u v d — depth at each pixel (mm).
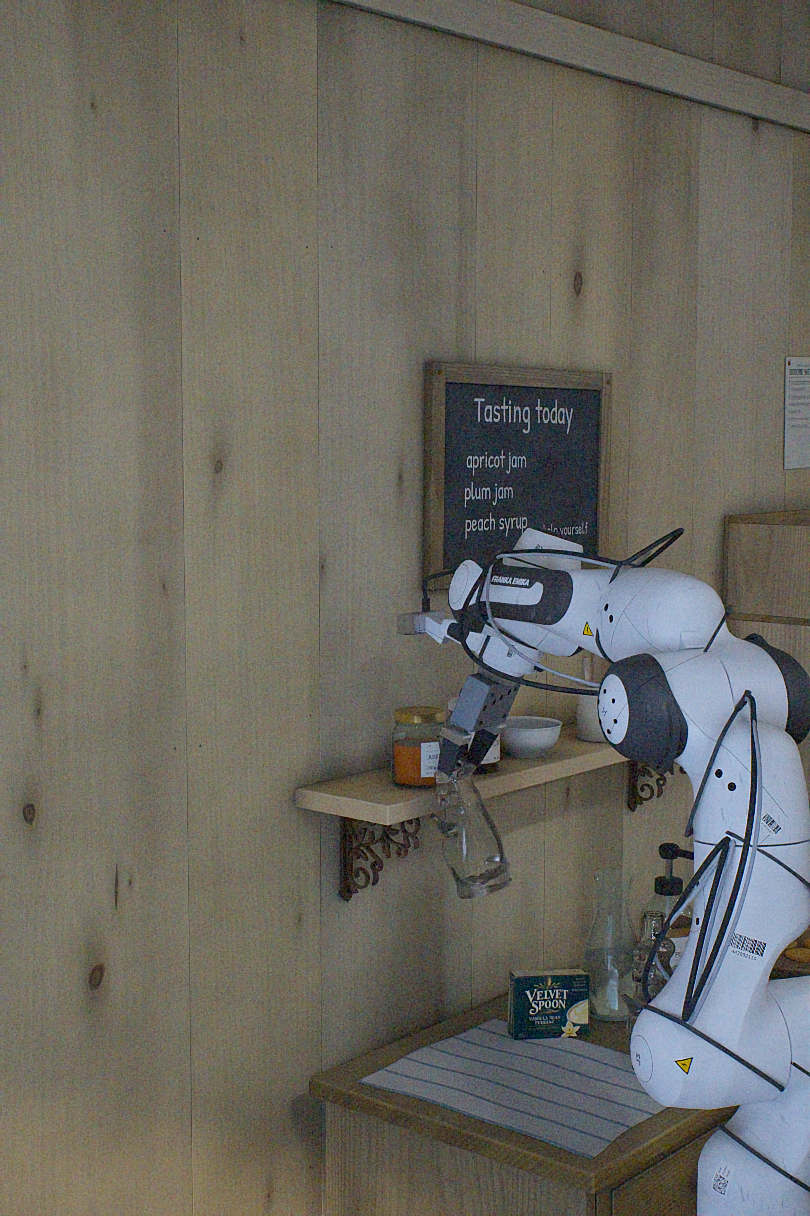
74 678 1970
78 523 1958
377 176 2302
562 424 2651
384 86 2299
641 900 2954
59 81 1892
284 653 2233
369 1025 2420
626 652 1772
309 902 2305
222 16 2069
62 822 1972
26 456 1895
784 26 3107
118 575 2009
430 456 2409
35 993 1960
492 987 2638
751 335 3099
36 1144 1978
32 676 1924
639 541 2865
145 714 2057
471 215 2461
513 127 2520
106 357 1971
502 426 2535
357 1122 2226
